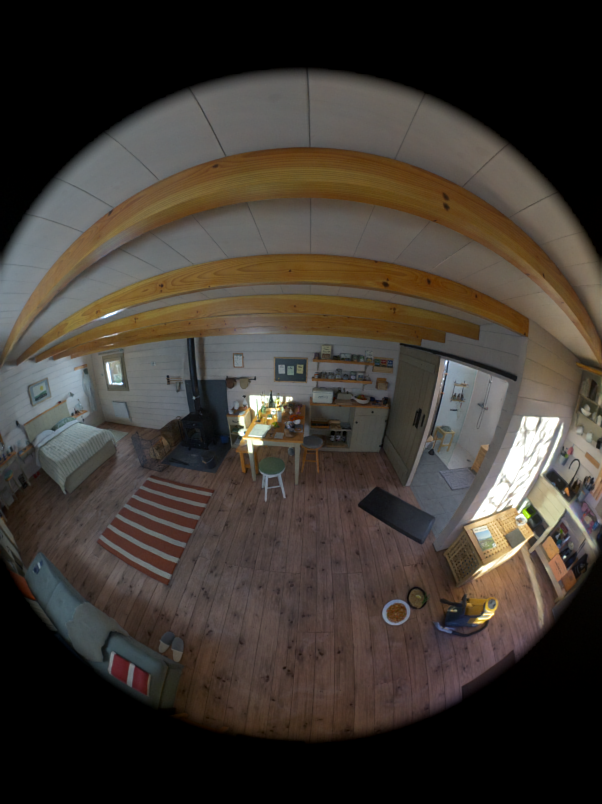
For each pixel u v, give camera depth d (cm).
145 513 186.1
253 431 254.6
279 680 48.3
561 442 98.5
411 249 56.7
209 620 92.8
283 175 22.3
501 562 97.1
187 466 287.6
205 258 71.3
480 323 118.5
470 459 303.3
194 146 13.0
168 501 214.3
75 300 63.7
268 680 47.4
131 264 57.4
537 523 100.9
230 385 335.8
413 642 66.7
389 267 72.3
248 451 254.1
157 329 192.5
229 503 230.0
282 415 307.3
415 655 53.1
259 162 20.5
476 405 309.9
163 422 383.8
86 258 26.6
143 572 114.7
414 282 73.6
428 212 25.1
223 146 15.6
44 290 25.9
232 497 240.3
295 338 312.3
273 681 46.9
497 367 108.4
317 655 72.2
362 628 92.6
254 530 195.9
